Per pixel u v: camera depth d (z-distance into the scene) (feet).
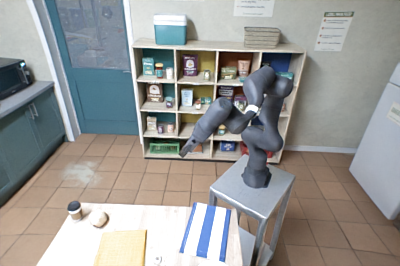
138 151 11.560
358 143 11.703
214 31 9.415
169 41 8.629
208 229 4.465
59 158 10.987
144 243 4.187
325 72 10.069
